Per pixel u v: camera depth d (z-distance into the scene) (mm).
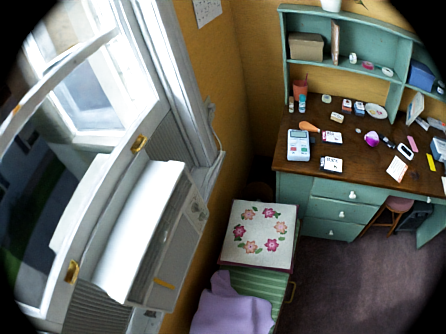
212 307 814
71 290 390
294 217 972
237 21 965
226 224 1358
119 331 570
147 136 642
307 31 857
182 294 881
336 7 609
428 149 766
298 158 874
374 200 853
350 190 862
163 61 585
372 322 940
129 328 612
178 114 752
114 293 416
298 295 1217
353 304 1071
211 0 686
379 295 1039
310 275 1277
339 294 1144
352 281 1168
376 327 904
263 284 906
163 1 443
